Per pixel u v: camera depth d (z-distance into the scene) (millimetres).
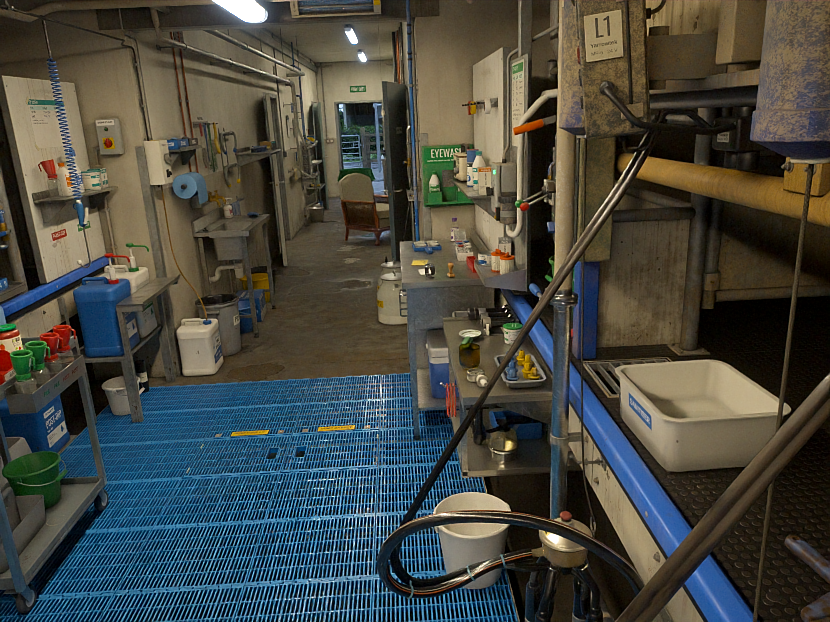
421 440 3615
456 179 4107
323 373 4629
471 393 2236
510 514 1373
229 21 4039
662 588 657
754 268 2288
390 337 5320
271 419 3990
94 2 3711
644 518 1422
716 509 623
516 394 2179
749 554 1291
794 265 2290
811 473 1560
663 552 1357
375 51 12376
